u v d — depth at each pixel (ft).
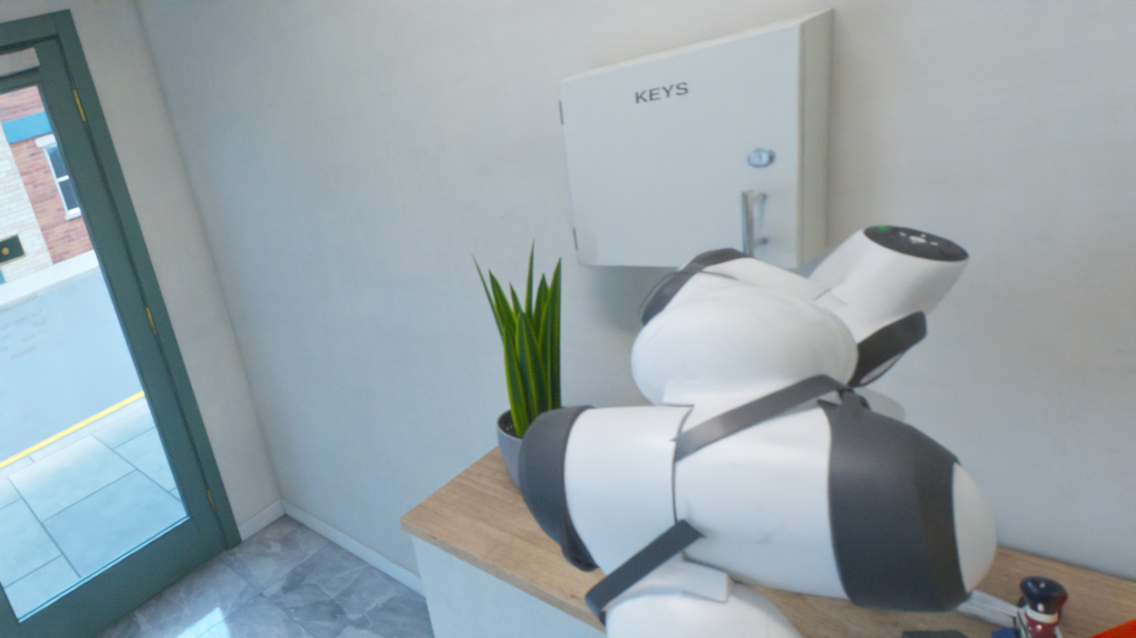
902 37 2.568
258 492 8.729
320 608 7.113
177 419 7.958
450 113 4.278
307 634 6.826
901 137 2.668
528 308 3.672
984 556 1.098
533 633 3.612
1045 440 2.705
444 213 4.647
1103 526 2.679
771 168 2.798
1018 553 2.865
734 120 2.834
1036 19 2.323
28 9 6.487
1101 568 2.732
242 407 8.417
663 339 1.503
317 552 7.995
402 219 5.012
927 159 2.638
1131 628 2.399
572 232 3.900
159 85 7.282
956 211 2.634
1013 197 2.512
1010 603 2.685
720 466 1.267
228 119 6.436
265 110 5.891
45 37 6.603
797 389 1.298
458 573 3.970
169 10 6.543
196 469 8.189
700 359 1.434
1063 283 2.504
